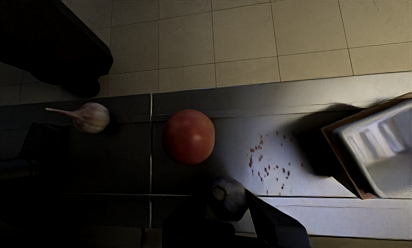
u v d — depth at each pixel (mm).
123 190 187
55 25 752
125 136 197
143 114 198
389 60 919
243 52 1066
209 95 188
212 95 187
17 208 191
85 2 1355
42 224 228
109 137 201
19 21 627
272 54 1033
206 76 1082
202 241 66
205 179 174
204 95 189
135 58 1193
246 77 1037
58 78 888
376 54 935
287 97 174
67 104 218
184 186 177
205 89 190
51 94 1267
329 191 154
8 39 615
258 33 1069
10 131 227
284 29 1045
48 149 197
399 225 142
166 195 176
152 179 184
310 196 156
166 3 1222
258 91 180
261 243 59
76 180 199
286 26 1046
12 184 168
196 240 68
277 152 167
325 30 1002
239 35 1089
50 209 199
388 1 968
